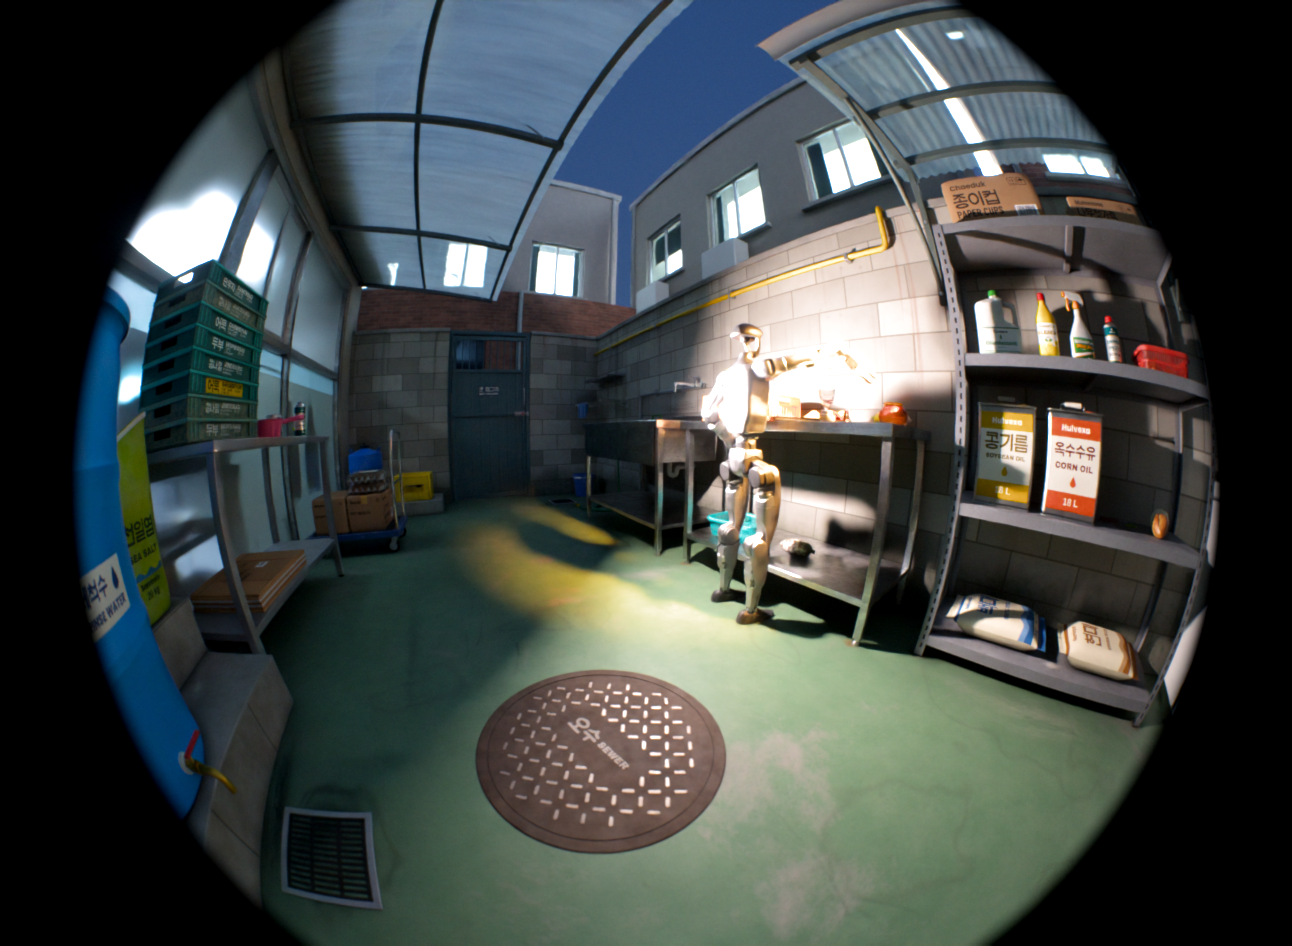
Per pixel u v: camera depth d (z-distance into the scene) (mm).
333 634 1062
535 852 438
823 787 583
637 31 551
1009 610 827
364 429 3210
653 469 3599
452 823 460
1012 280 781
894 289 1361
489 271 3018
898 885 228
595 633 1394
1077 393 621
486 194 1770
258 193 521
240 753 231
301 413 1257
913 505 1385
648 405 3589
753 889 343
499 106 978
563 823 528
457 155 1318
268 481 1296
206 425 499
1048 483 632
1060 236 360
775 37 437
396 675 942
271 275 1042
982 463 867
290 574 986
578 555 2340
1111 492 492
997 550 1043
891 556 1564
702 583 1905
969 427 1127
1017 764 347
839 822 464
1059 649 576
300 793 322
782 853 422
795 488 2126
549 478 4531
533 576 1959
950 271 788
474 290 3502
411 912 182
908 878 233
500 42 535
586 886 368
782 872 371
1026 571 896
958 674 839
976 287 964
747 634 1369
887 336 1463
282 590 883
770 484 1366
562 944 216
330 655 924
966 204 656
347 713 685
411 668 1003
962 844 237
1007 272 782
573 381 4512
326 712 647
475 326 5521
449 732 754
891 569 1425
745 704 951
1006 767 365
